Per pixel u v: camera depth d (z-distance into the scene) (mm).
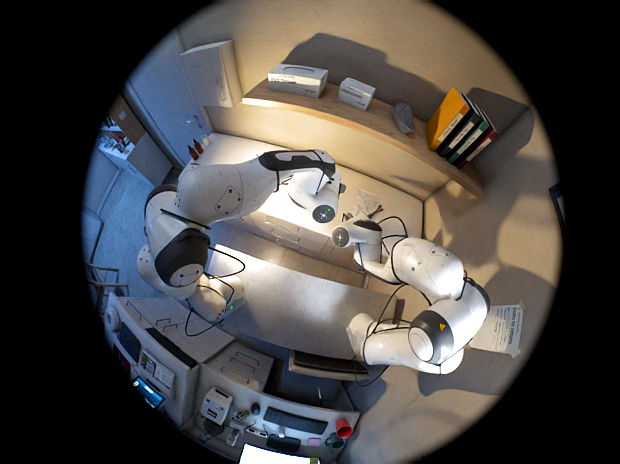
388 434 389
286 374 925
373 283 1466
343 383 1106
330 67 489
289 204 876
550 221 178
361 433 530
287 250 1688
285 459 375
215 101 637
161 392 356
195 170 215
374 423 517
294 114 760
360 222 569
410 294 861
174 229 198
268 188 322
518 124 284
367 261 552
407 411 411
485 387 200
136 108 740
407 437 302
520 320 207
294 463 357
